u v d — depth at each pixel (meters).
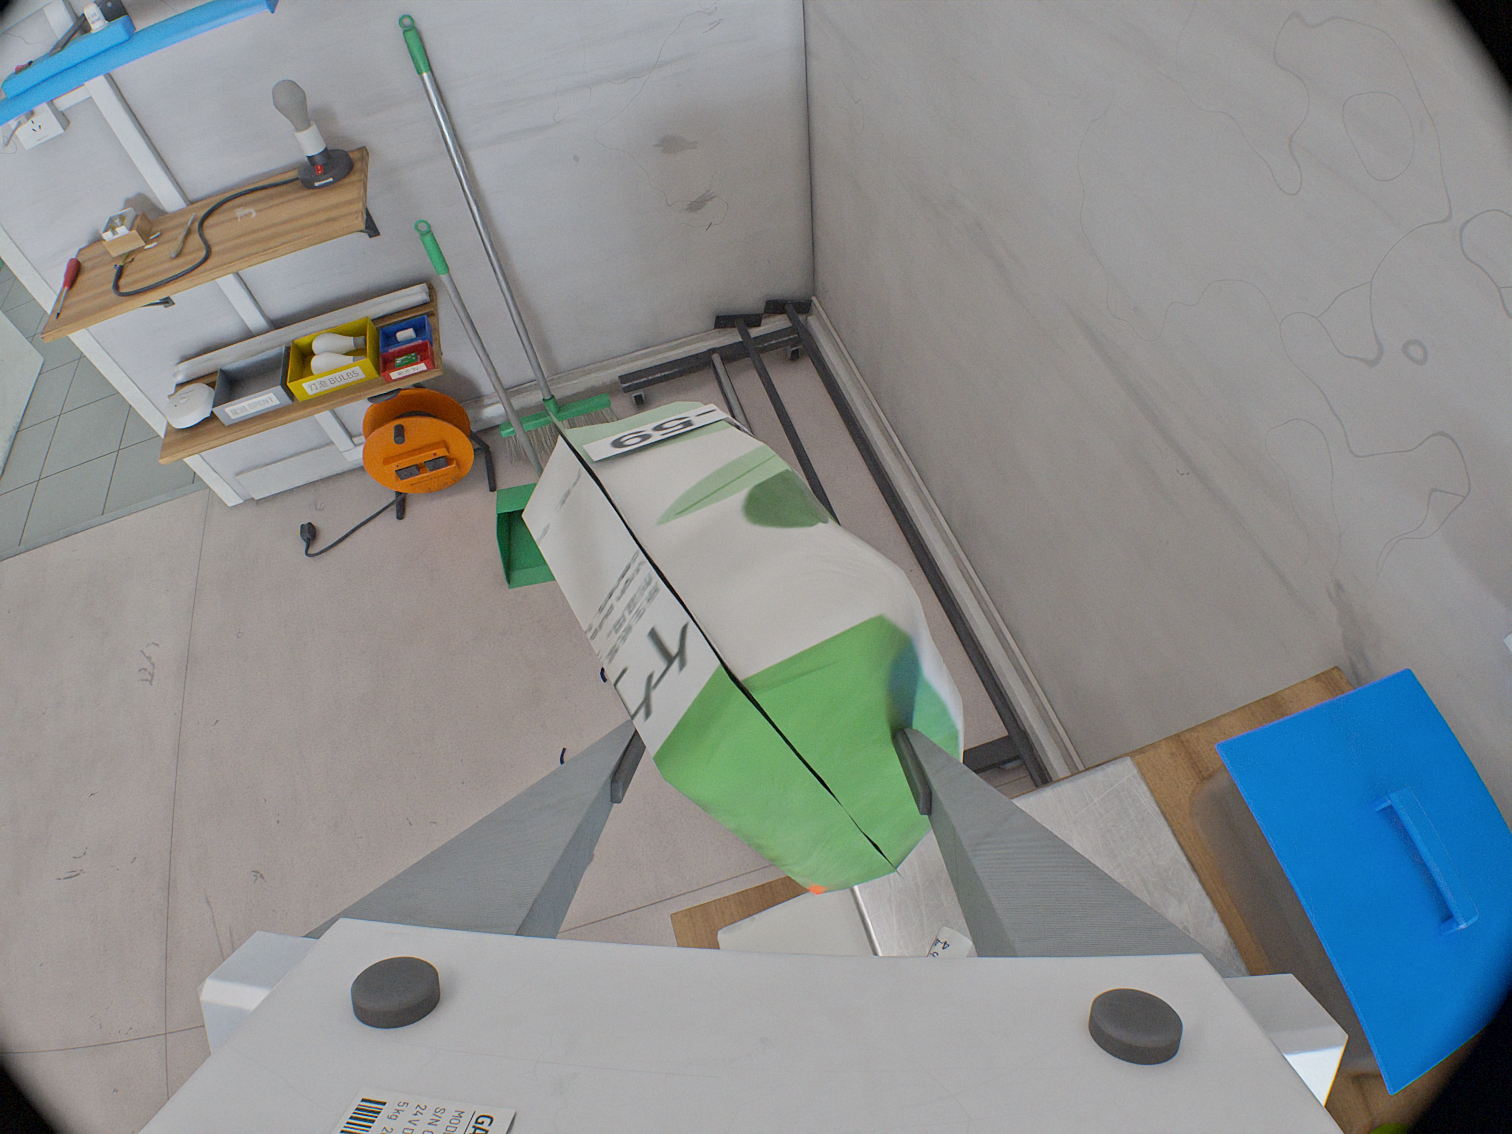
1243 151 0.602
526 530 1.845
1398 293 0.505
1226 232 0.653
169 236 1.314
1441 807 0.471
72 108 1.184
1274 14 0.519
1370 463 0.576
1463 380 0.473
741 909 0.595
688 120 1.578
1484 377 0.456
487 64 1.378
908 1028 0.050
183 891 1.431
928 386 1.466
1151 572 0.936
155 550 1.956
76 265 1.289
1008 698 1.486
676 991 0.054
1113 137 0.755
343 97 1.343
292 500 1.995
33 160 1.220
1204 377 0.743
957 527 1.540
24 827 1.535
